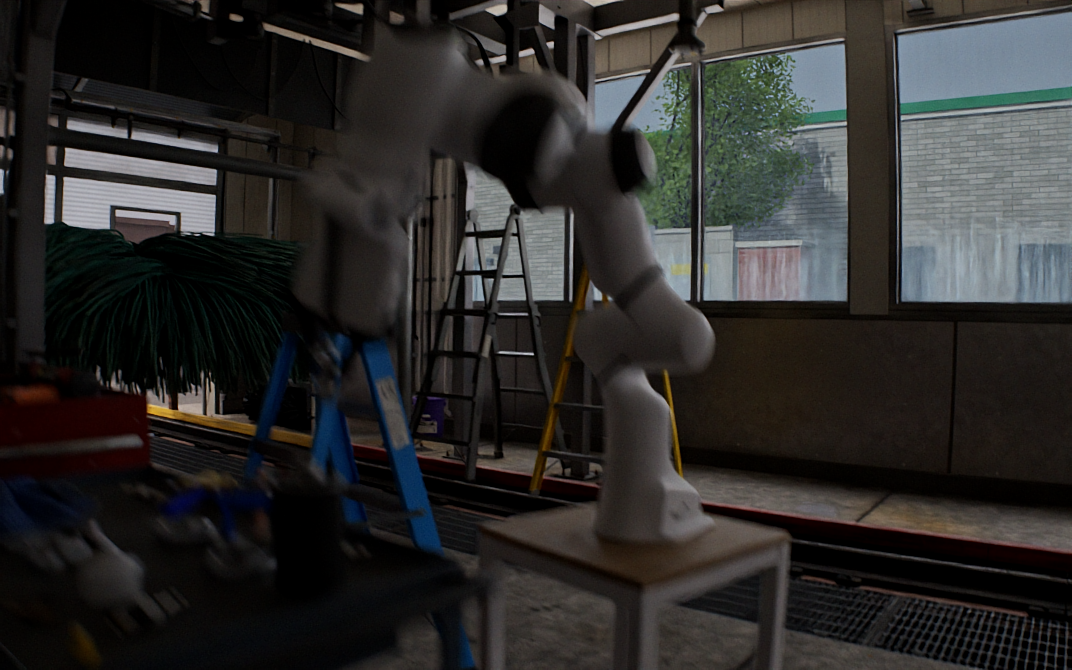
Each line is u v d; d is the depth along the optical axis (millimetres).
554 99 727
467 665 2316
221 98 4685
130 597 712
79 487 1182
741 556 1208
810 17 5490
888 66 5165
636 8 5201
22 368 1641
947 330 4985
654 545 1235
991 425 4815
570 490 4780
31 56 2567
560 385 4902
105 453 1453
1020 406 4702
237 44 4747
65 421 1387
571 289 6907
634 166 1057
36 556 783
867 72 5247
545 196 1113
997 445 4791
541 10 5014
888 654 2484
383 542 915
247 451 6142
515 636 2707
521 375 7219
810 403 5586
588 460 4582
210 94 4621
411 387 8104
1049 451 4592
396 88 647
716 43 5963
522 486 5008
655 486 1266
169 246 5129
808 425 5597
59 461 1378
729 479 5522
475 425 5141
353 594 718
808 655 2509
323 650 584
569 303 6883
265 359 5827
